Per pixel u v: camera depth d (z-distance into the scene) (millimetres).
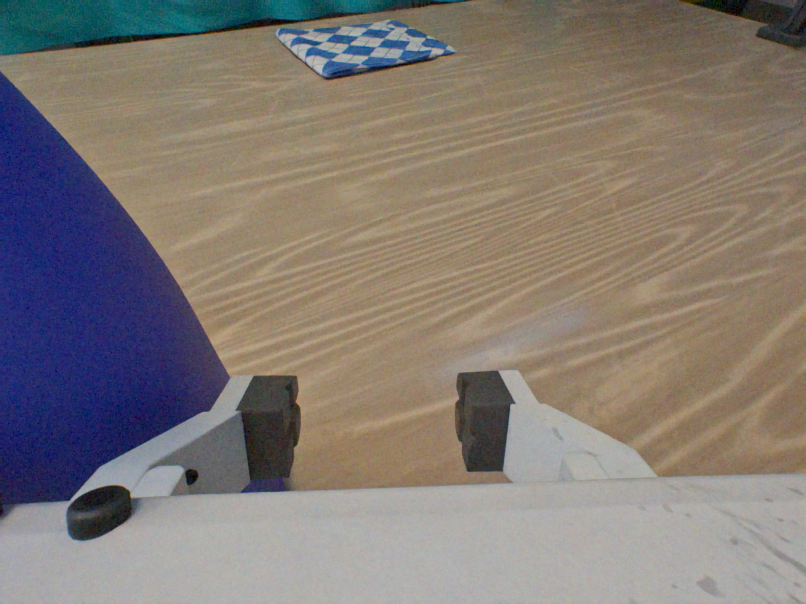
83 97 481
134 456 72
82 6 588
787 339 259
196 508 53
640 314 272
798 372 243
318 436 214
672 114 469
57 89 494
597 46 619
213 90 500
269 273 293
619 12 739
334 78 528
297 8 683
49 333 66
